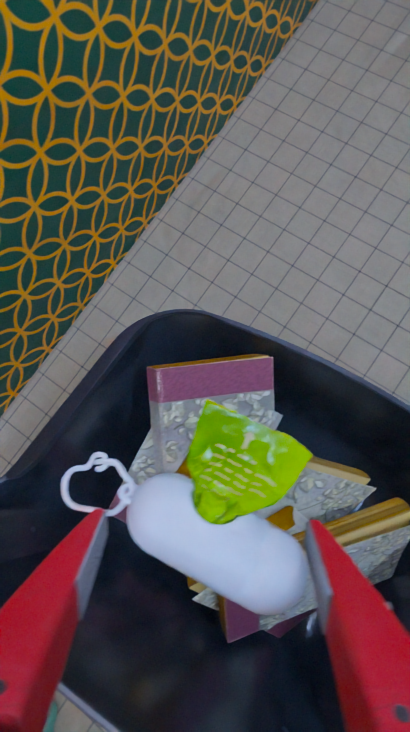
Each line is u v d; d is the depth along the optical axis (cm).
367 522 38.0
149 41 46.6
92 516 20.7
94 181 51.3
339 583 17.2
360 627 15.3
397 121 64.9
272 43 66.8
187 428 41.4
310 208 63.5
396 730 12.3
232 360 41.7
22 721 12.7
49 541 42.7
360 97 66.5
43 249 50.5
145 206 62.6
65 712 52.8
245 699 36.2
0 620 15.1
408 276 59.6
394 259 60.4
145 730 27.6
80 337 63.2
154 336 44.5
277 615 41.5
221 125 67.5
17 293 51.0
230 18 55.5
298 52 69.6
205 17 51.7
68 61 40.1
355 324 59.0
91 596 38.5
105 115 47.2
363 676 13.7
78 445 43.3
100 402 43.1
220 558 18.9
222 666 39.0
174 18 47.8
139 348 44.3
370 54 67.9
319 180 64.3
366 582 17.3
